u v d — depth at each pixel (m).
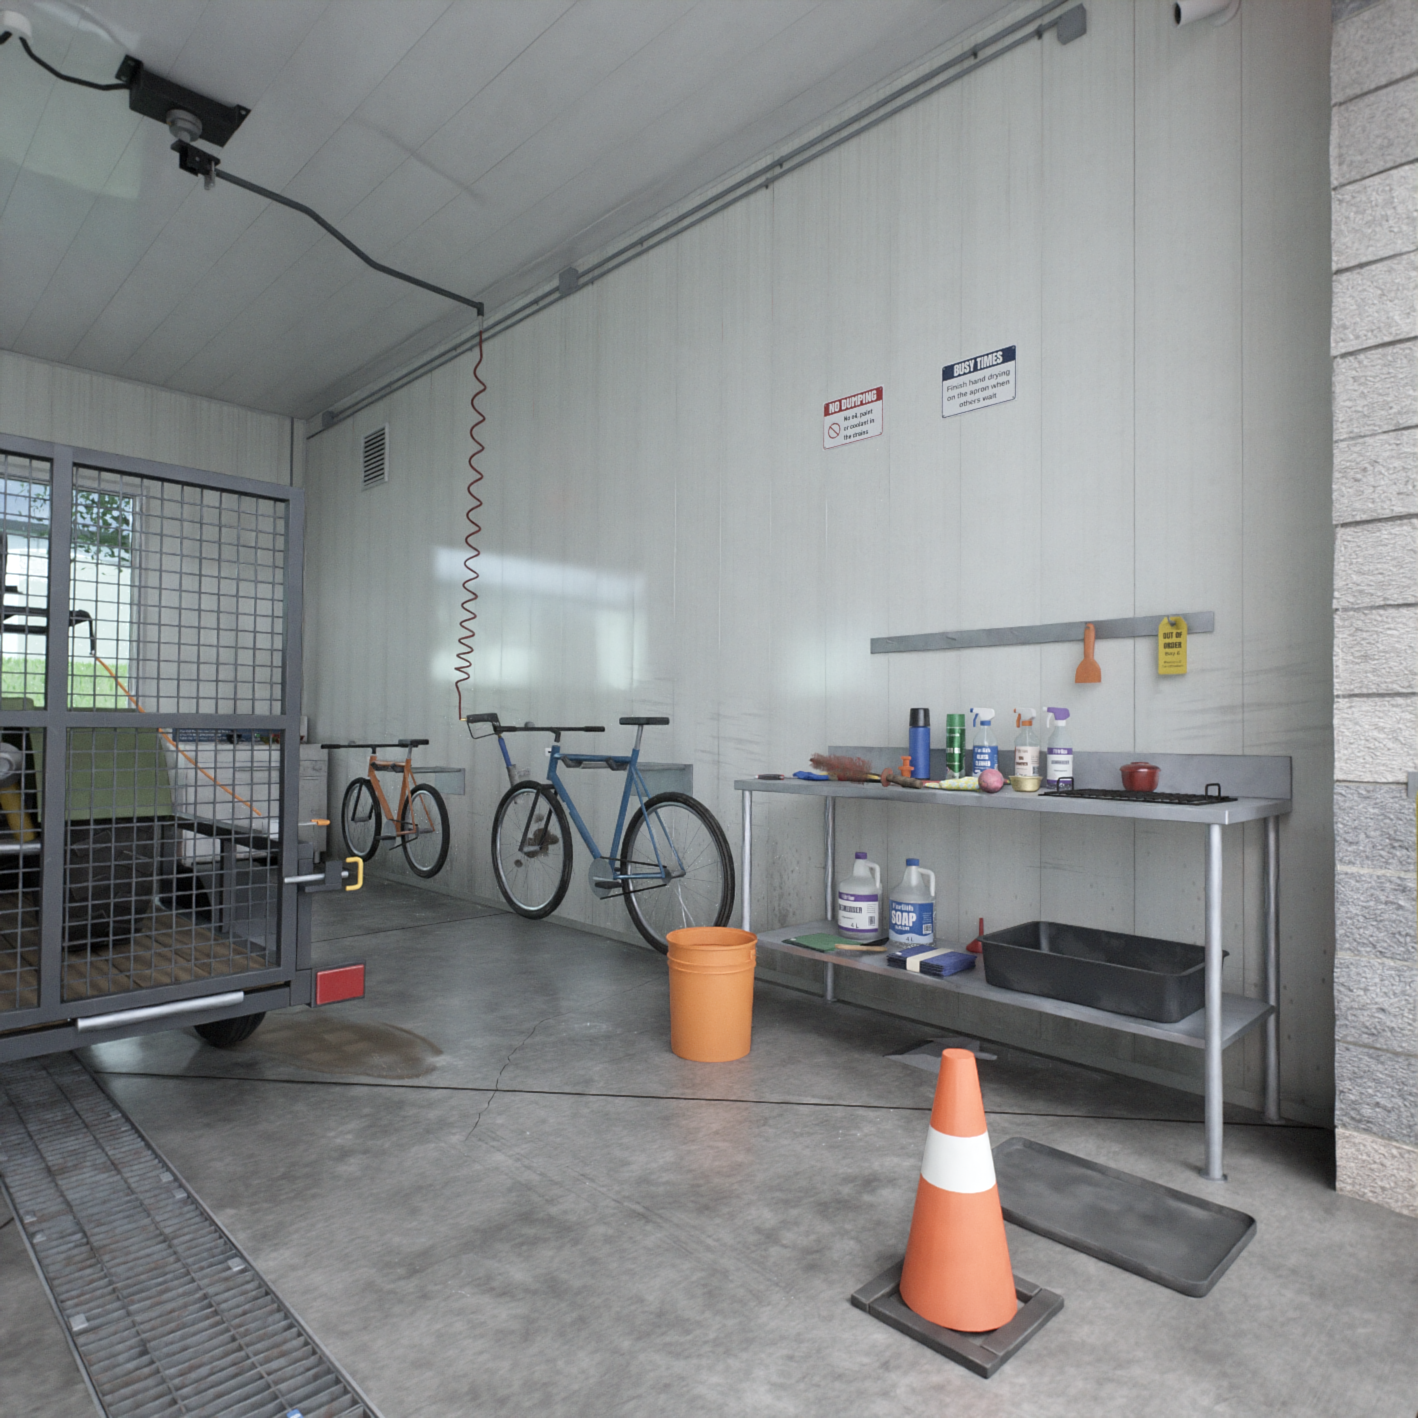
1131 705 2.902
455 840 5.855
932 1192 1.680
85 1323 1.644
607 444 4.829
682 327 4.433
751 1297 1.737
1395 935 2.087
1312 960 2.543
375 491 6.783
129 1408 1.459
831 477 3.771
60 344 6.233
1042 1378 1.525
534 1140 2.391
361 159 4.171
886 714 3.555
